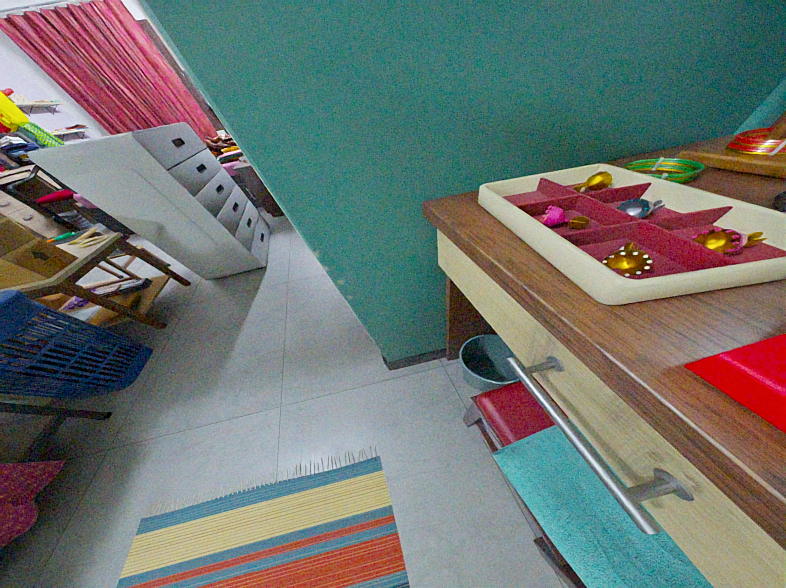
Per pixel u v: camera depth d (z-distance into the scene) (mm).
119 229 2399
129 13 3066
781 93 287
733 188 222
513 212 207
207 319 1250
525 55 212
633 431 145
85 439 846
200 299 1399
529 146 283
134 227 1130
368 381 854
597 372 133
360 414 771
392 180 281
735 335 120
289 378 911
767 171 225
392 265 404
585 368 163
